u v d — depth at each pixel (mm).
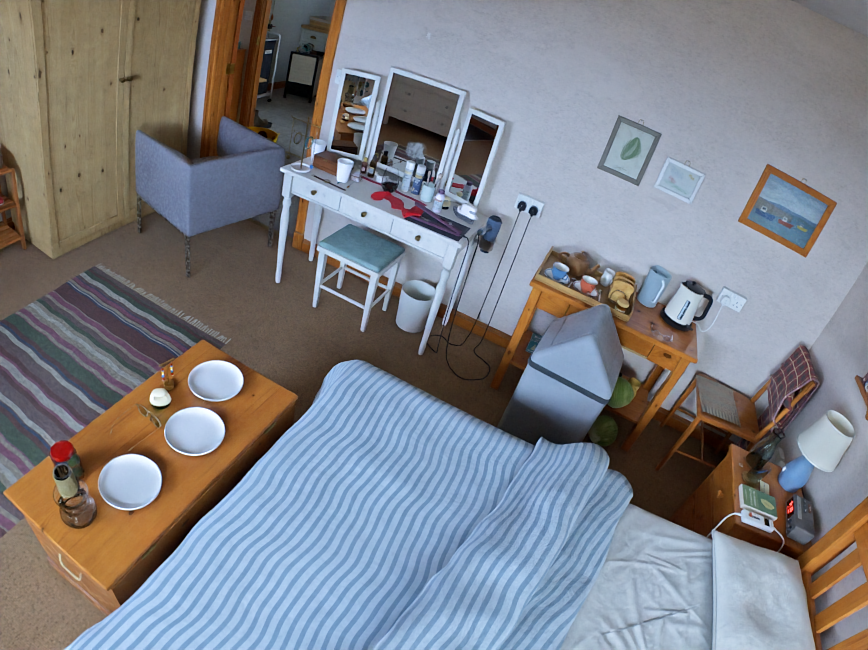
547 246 2864
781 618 1304
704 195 2410
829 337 2333
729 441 2948
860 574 1379
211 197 2765
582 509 1521
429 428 1753
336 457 1549
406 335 3095
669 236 2575
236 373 1828
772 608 1337
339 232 2945
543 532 1372
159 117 3027
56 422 1895
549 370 2138
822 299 2371
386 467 1570
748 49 2011
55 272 2623
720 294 2566
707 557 1608
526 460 1747
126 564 1160
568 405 2172
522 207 2757
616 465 2673
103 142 2685
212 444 1560
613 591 1435
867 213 2089
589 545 1464
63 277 2614
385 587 1252
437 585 1201
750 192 2308
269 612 1107
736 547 1534
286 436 1576
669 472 2726
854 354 2030
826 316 2397
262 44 4450
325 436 1600
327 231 3385
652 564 1542
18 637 1237
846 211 2134
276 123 5477
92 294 2582
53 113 2254
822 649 1365
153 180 2802
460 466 1653
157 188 2803
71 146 2471
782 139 2131
